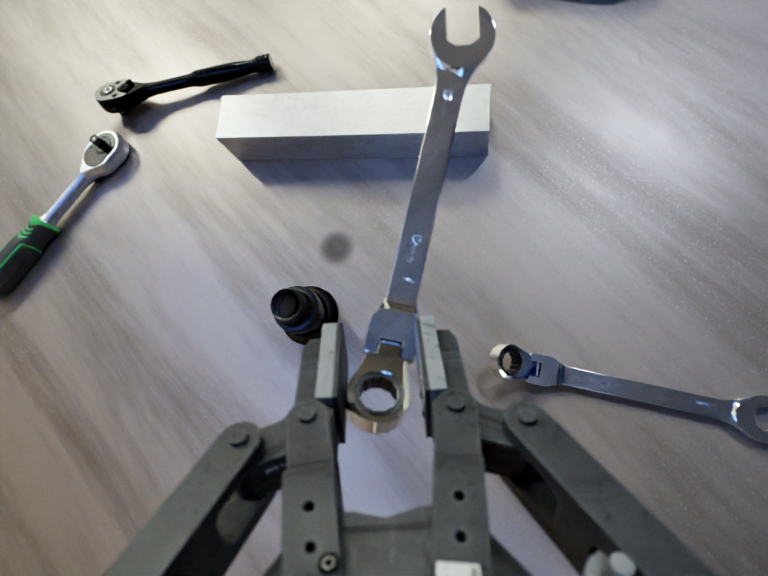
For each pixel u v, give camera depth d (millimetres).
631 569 98
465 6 384
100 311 388
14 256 392
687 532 282
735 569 274
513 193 344
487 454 134
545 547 294
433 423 140
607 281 320
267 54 395
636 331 310
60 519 357
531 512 132
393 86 381
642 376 304
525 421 127
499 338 325
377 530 109
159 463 352
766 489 280
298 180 380
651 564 99
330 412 142
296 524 105
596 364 310
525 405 133
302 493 111
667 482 289
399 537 107
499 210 344
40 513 361
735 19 341
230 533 130
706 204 318
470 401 136
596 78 351
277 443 135
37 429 376
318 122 347
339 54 397
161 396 362
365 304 348
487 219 344
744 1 342
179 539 109
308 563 98
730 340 299
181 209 394
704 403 289
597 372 309
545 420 129
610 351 310
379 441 325
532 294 327
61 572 348
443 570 94
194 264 381
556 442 123
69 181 422
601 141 340
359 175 370
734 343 298
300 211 374
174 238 390
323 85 394
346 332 346
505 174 348
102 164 400
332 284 356
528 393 314
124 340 378
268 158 387
